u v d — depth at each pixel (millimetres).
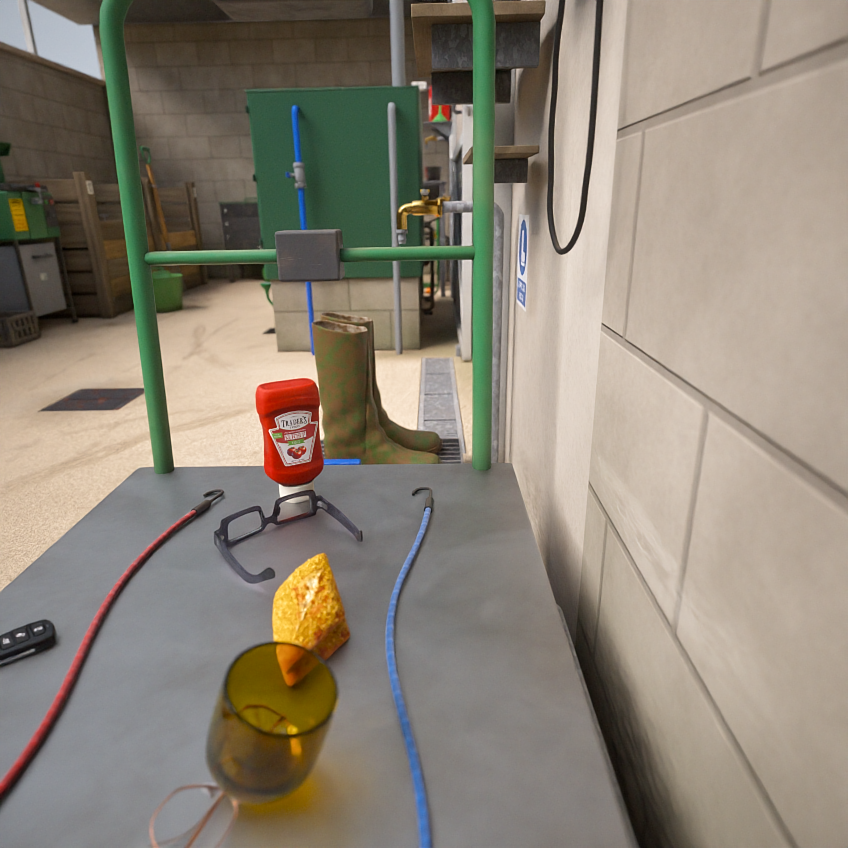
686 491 470
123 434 1994
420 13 913
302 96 2671
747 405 377
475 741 467
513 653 558
